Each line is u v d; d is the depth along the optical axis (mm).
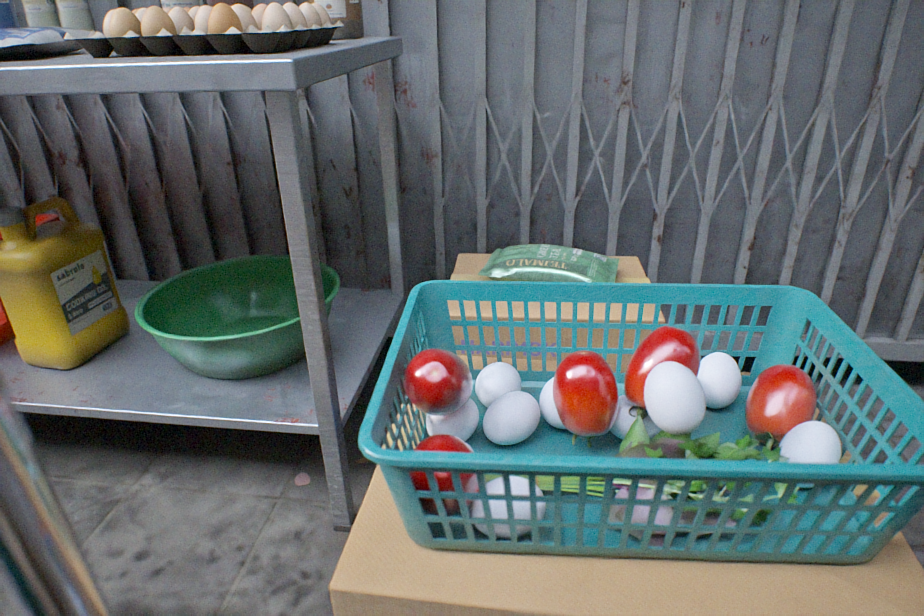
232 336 962
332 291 1113
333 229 1543
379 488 500
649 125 1332
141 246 1616
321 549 1000
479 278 953
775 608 391
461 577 420
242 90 691
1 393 170
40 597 191
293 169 747
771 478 366
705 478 370
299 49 828
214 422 970
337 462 962
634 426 495
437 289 604
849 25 1193
